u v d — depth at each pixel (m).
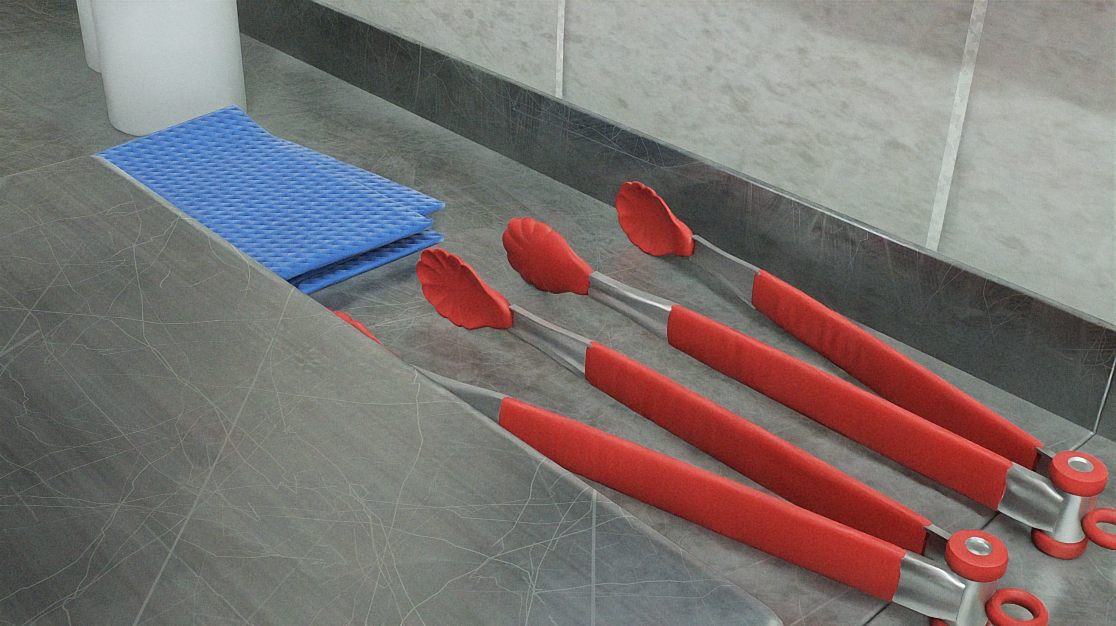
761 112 0.516
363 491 0.224
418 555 0.210
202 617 0.196
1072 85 0.415
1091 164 0.419
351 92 0.692
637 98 0.567
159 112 0.620
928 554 0.352
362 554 0.210
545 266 0.492
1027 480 0.368
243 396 0.249
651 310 0.457
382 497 0.223
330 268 0.509
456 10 0.643
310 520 0.217
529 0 0.599
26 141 0.619
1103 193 0.419
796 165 0.512
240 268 0.295
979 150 0.448
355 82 0.699
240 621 0.195
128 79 0.614
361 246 0.506
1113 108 0.407
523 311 0.449
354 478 0.227
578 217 0.563
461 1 0.637
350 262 0.514
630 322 0.484
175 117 0.622
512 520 0.218
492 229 0.550
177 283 0.288
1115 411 0.421
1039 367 0.437
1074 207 0.428
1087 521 0.361
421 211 0.543
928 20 0.446
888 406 0.396
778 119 0.511
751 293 0.486
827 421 0.415
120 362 0.258
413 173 0.600
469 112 0.631
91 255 0.298
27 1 0.819
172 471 0.227
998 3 0.425
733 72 0.520
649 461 0.371
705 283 0.513
